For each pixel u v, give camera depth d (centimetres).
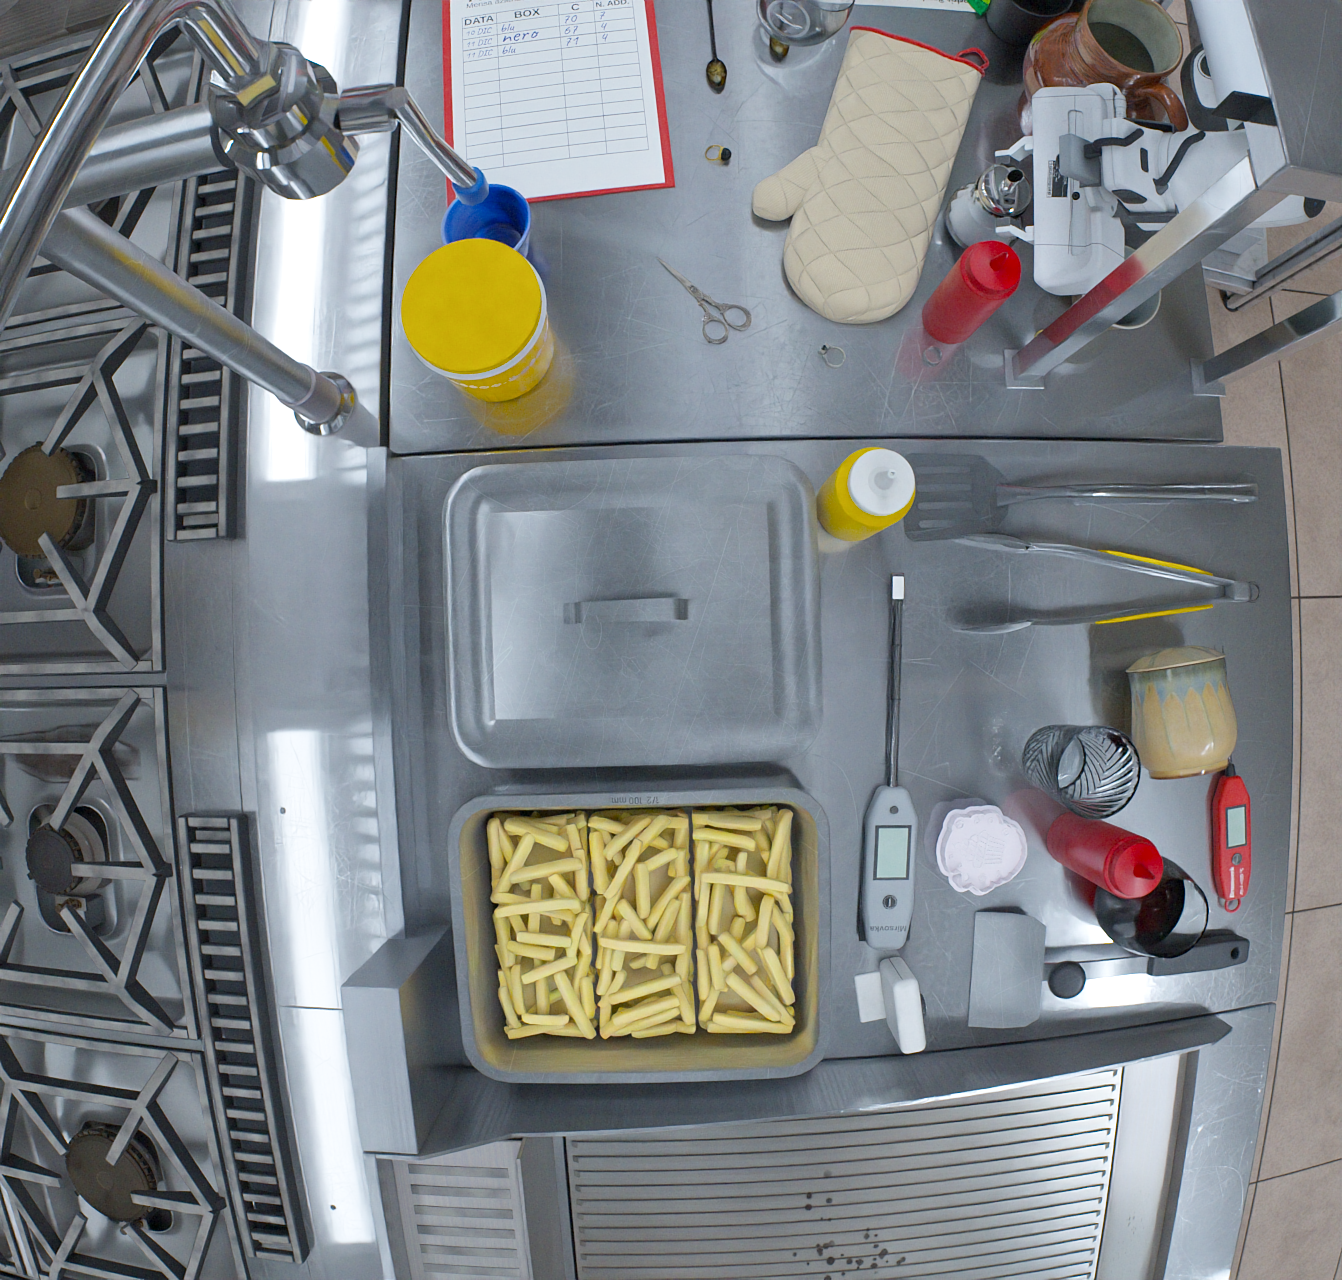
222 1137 103.7
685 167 105.7
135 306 62.9
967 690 103.7
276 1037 106.7
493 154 105.2
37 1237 103.3
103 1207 106.6
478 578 97.0
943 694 103.7
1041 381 105.4
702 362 105.7
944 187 103.2
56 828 103.3
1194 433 105.7
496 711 96.8
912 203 102.0
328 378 103.0
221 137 43.3
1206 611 103.7
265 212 105.2
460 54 105.2
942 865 100.9
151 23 30.0
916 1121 104.5
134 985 105.3
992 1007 102.5
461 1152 87.3
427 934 99.8
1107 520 103.7
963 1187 104.5
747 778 103.7
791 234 102.8
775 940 100.5
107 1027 106.2
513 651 96.8
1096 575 103.7
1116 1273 106.7
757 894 100.5
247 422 106.7
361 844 105.2
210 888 108.1
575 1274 104.4
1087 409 105.7
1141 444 103.7
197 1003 106.7
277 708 105.2
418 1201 87.3
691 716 96.8
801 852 99.5
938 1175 104.5
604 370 105.7
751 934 98.4
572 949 97.5
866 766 103.7
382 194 105.2
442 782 103.7
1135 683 98.0
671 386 105.7
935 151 102.9
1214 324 193.7
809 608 96.8
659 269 105.7
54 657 111.8
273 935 105.2
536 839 97.5
